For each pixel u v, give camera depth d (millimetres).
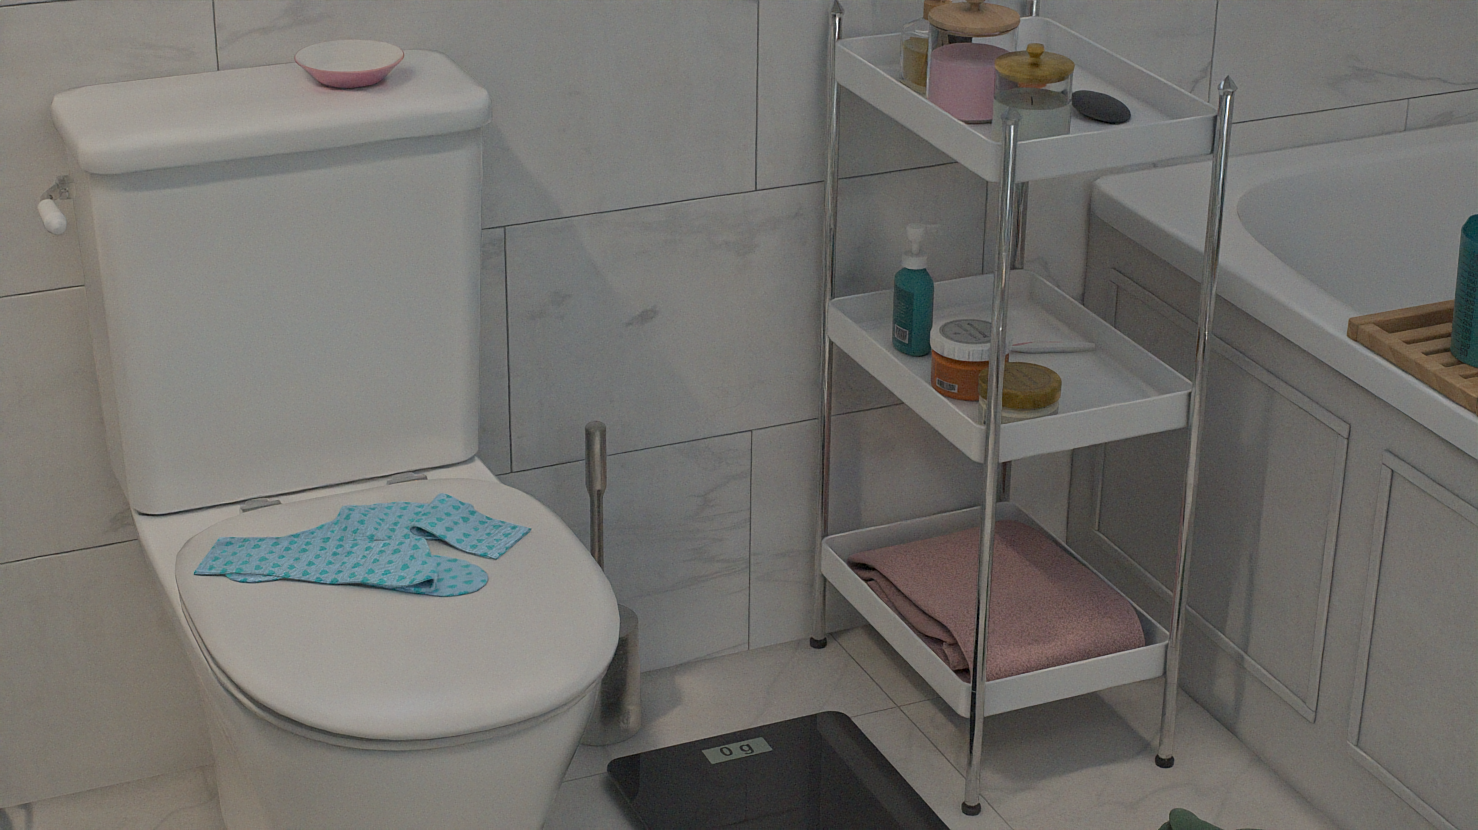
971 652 2897
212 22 2645
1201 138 2688
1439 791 2708
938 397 2798
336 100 2560
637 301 2970
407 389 2690
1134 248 3092
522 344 2932
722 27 2879
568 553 2485
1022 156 2607
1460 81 3332
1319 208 3203
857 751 2975
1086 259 3203
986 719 3086
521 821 2388
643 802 2876
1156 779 2973
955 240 3114
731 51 2895
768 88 2932
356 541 2471
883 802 2881
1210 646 3078
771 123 2951
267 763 2340
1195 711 3108
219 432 2624
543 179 2863
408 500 2573
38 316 2691
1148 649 2936
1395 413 2674
